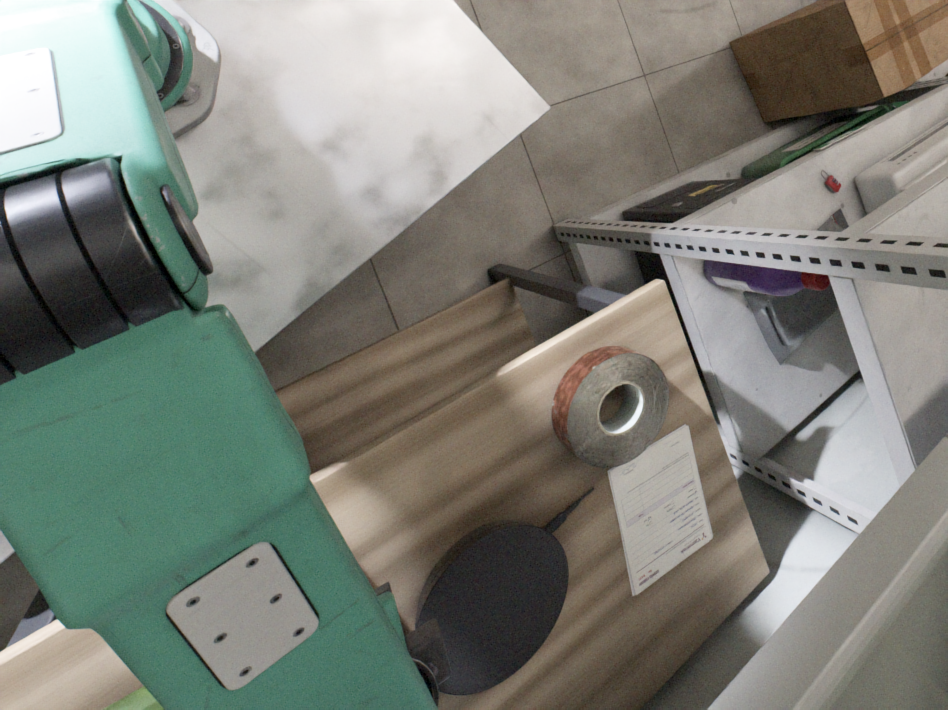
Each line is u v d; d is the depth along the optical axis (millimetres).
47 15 376
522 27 1483
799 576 875
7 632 903
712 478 843
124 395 243
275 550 278
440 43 805
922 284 658
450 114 800
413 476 640
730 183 1401
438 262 1306
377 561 613
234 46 678
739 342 1124
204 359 259
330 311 1184
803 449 1135
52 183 240
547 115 1489
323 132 716
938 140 1394
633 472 778
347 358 1068
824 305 1205
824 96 1657
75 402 235
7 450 224
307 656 296
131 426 244
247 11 689
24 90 308
